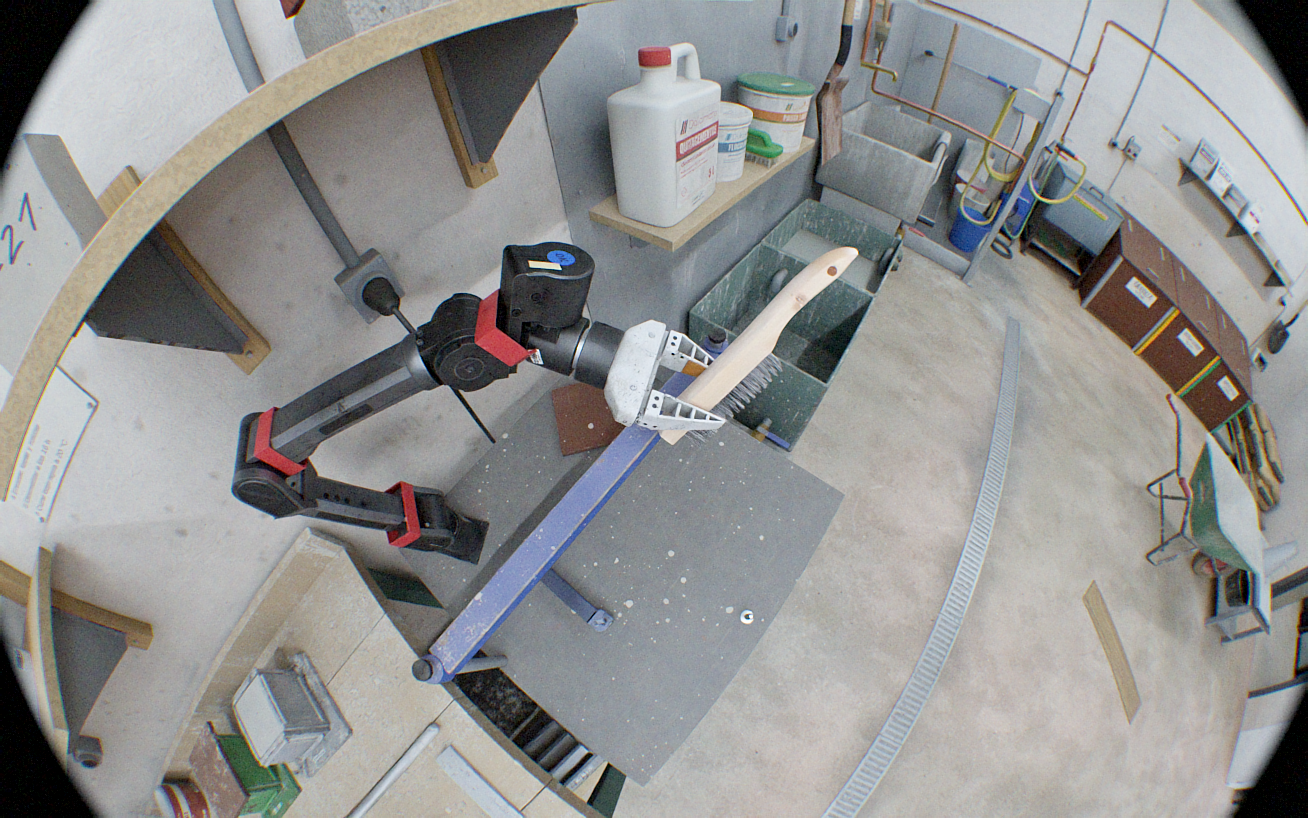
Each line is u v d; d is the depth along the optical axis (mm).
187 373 239
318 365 405
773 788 879
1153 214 1376
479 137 392
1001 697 916
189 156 68
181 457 253
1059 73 1330
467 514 658
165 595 235
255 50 141
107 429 146
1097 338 1859
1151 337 1596
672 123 480
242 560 370
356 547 593
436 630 978
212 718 276
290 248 303
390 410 549
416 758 355
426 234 455
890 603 1184
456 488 685
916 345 1797
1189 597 809
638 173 563
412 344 288
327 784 296
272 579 406
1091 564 1111
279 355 348
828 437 1546
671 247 628
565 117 515
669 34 544
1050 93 1508
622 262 865
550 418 761
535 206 587
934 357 1756
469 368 303
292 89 94
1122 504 1227
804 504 656
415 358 287
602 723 478
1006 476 1397
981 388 1650
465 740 380
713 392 371
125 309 89
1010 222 2306
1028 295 2054
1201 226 998
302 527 468
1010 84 1706
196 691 272
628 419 350
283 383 367
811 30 877
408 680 419
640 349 367
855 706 1006
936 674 1019
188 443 260
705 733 1001
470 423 732
